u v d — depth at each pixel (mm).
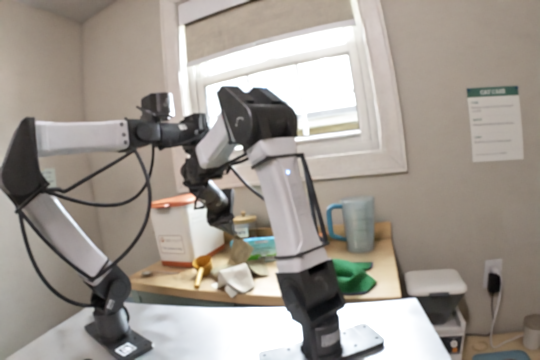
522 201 816
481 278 897
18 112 1136
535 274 813
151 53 1296
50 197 410
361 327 457
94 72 1462
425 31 869
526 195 808
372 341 411
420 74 901
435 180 930
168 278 865
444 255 944
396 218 997
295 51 1168
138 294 877
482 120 840
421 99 913
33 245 1179
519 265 837
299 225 410
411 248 988
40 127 395
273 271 839
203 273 851
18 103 1134
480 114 840
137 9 1303
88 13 1393
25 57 1152
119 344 469
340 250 942
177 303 825
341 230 1045
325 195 1084
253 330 516
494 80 805
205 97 1301
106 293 474
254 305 718
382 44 920
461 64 841
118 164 1457
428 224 956
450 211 921
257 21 1114
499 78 797
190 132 667
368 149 1066
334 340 389
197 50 1230
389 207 1002
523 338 759
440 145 909
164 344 485
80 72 1488
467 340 891
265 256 932
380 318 488
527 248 821
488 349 805
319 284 401
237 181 1192
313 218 450
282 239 423
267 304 685
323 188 1083
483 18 782
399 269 1012
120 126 518
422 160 939
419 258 980
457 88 860
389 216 1006
